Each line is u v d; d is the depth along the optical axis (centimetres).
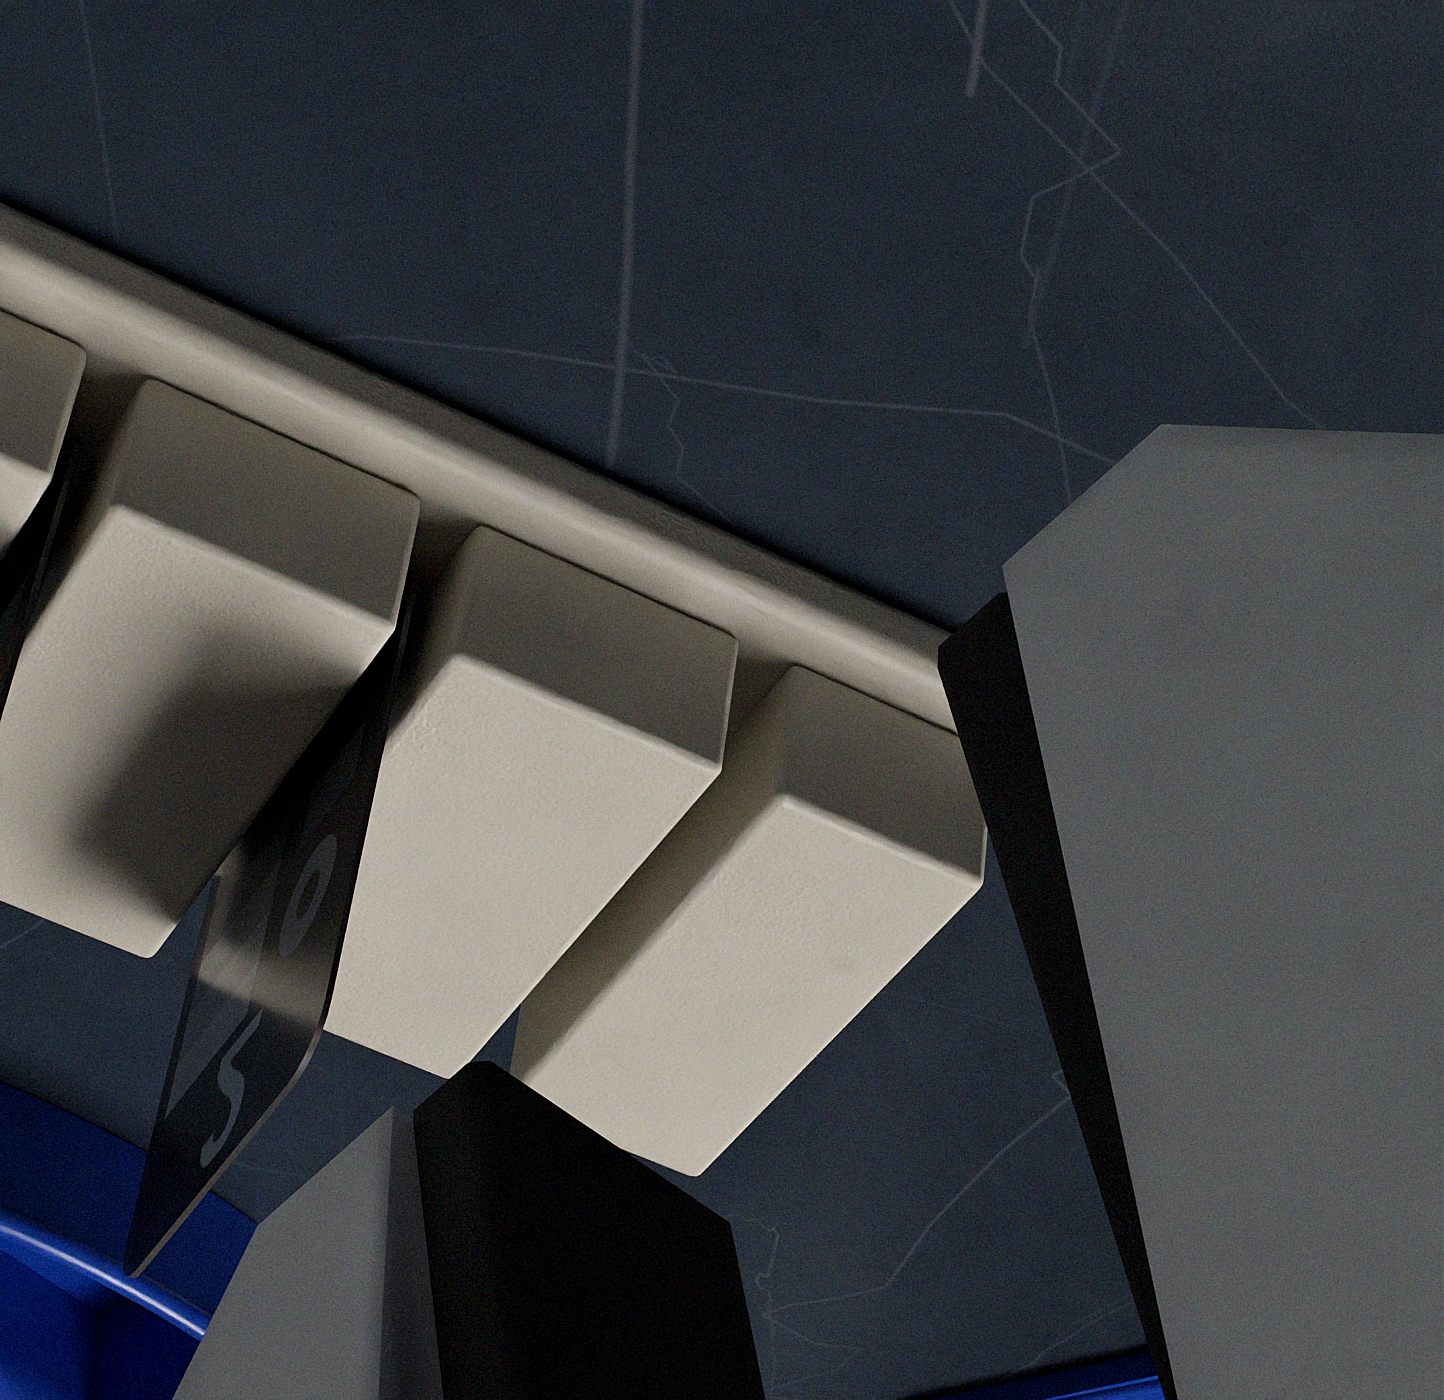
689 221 25.5
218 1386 7.2
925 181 25.0
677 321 26.1
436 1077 32.1
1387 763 5.7
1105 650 6.5
